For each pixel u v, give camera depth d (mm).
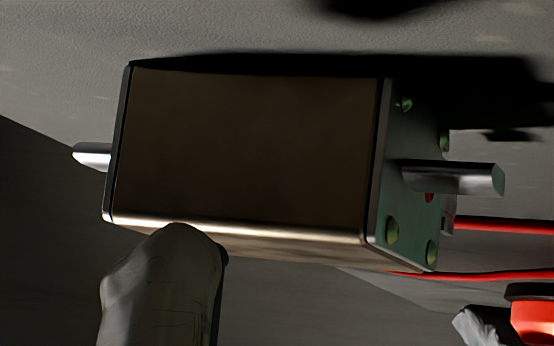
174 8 152
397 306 2554
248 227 171
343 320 2587
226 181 174
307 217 167
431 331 2518
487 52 154
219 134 176
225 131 176
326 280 2619
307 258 200
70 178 2889
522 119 191
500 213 306
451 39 150
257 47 167
